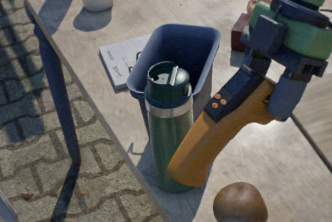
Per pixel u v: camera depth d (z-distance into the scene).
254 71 0.695
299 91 0.701
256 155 1.090
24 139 2.320
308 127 1.118
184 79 0.906
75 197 2.078
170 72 0.928
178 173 0.710
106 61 1.320
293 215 0.982
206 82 1.150
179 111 0.919
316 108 1.155
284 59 0.675
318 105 1.161
